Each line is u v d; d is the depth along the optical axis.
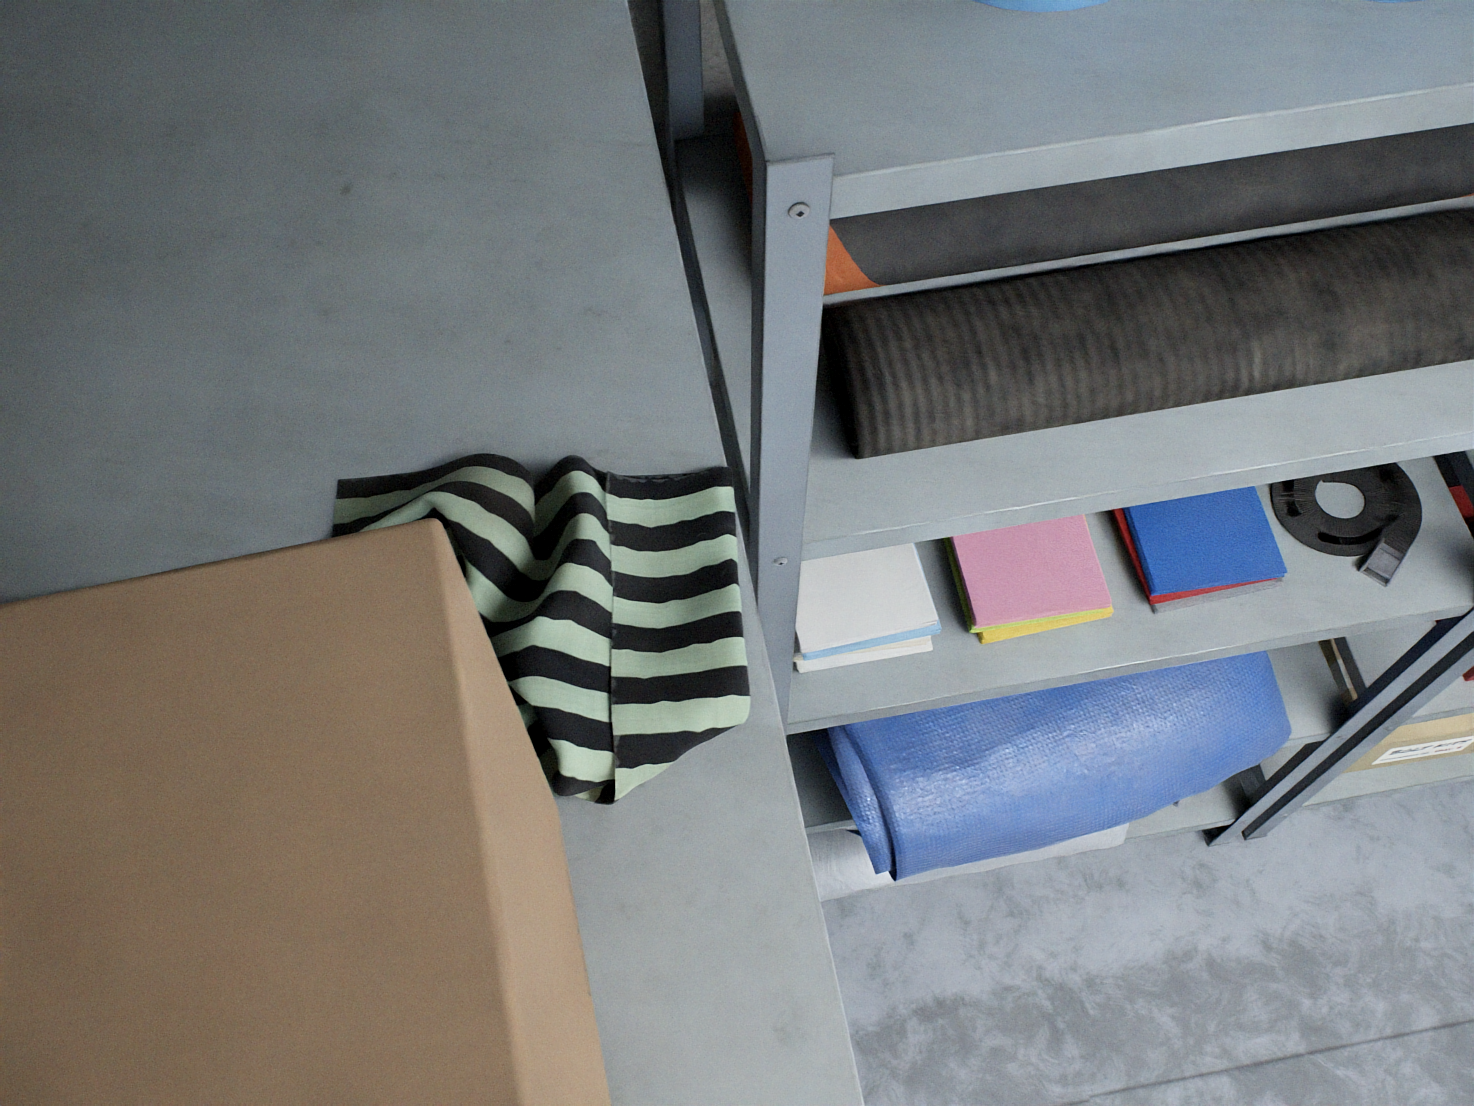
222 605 0.327
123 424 0.637
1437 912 2.254
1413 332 1.079
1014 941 2.242
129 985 0.287
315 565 0.332
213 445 0.631
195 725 0.313
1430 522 1.511
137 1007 0.285
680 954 0.524
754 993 0.517
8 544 0.609
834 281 1.137
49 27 0.758
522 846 0.369
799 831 0.545
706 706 0.551
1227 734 1.719
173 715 0.314
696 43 1.156
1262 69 0.731
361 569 0.331
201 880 0.297
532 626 0.549
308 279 0.675
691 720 0.548
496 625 0.575
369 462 0.626
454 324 0.661
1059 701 1.698
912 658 1.444
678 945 0.525
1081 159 0.722
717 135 1.250
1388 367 1.088
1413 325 1.079
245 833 0.302
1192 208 1.149
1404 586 1.475
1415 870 2.286
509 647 0.551
